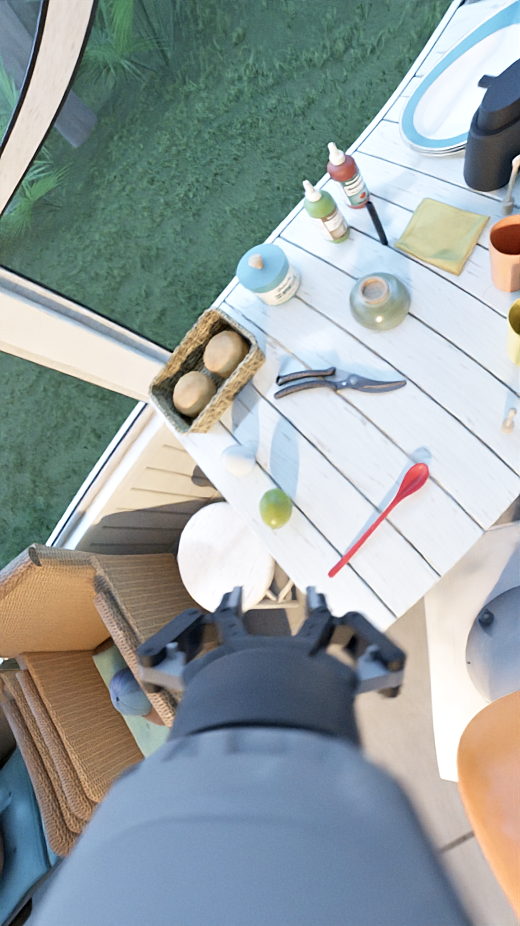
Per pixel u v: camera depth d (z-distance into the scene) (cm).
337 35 179.2
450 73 66.3
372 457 67.5
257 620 153.4
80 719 126.9
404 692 119.3
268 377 80.7
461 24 69.4
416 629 122.1
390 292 65.0
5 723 158.3
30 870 150.6
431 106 67.6
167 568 134.7
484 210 61.2
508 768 26.8
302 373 75.0
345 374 71.5
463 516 58.0
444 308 63.8
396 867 5.8
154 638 19.9
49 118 50.1
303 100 187.2
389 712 120.2
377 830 6.2
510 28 61.8
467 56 65.0
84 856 6.4
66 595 113.9
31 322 68.7
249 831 5.7
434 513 60.6
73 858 6.7
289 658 14.0
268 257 75.1
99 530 129.9
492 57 63.2
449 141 63.3
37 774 117.2
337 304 75.1
